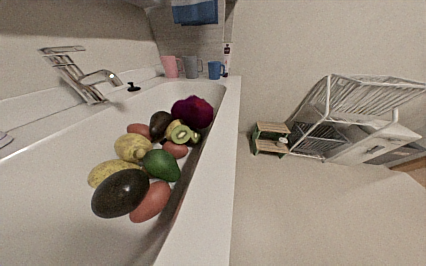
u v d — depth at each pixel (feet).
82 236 0.440
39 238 0.377
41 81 0.694
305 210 2.375
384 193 2.623
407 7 1.552
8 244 0.326
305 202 2.497
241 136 4.347
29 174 0.492
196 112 0.832
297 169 3.167
